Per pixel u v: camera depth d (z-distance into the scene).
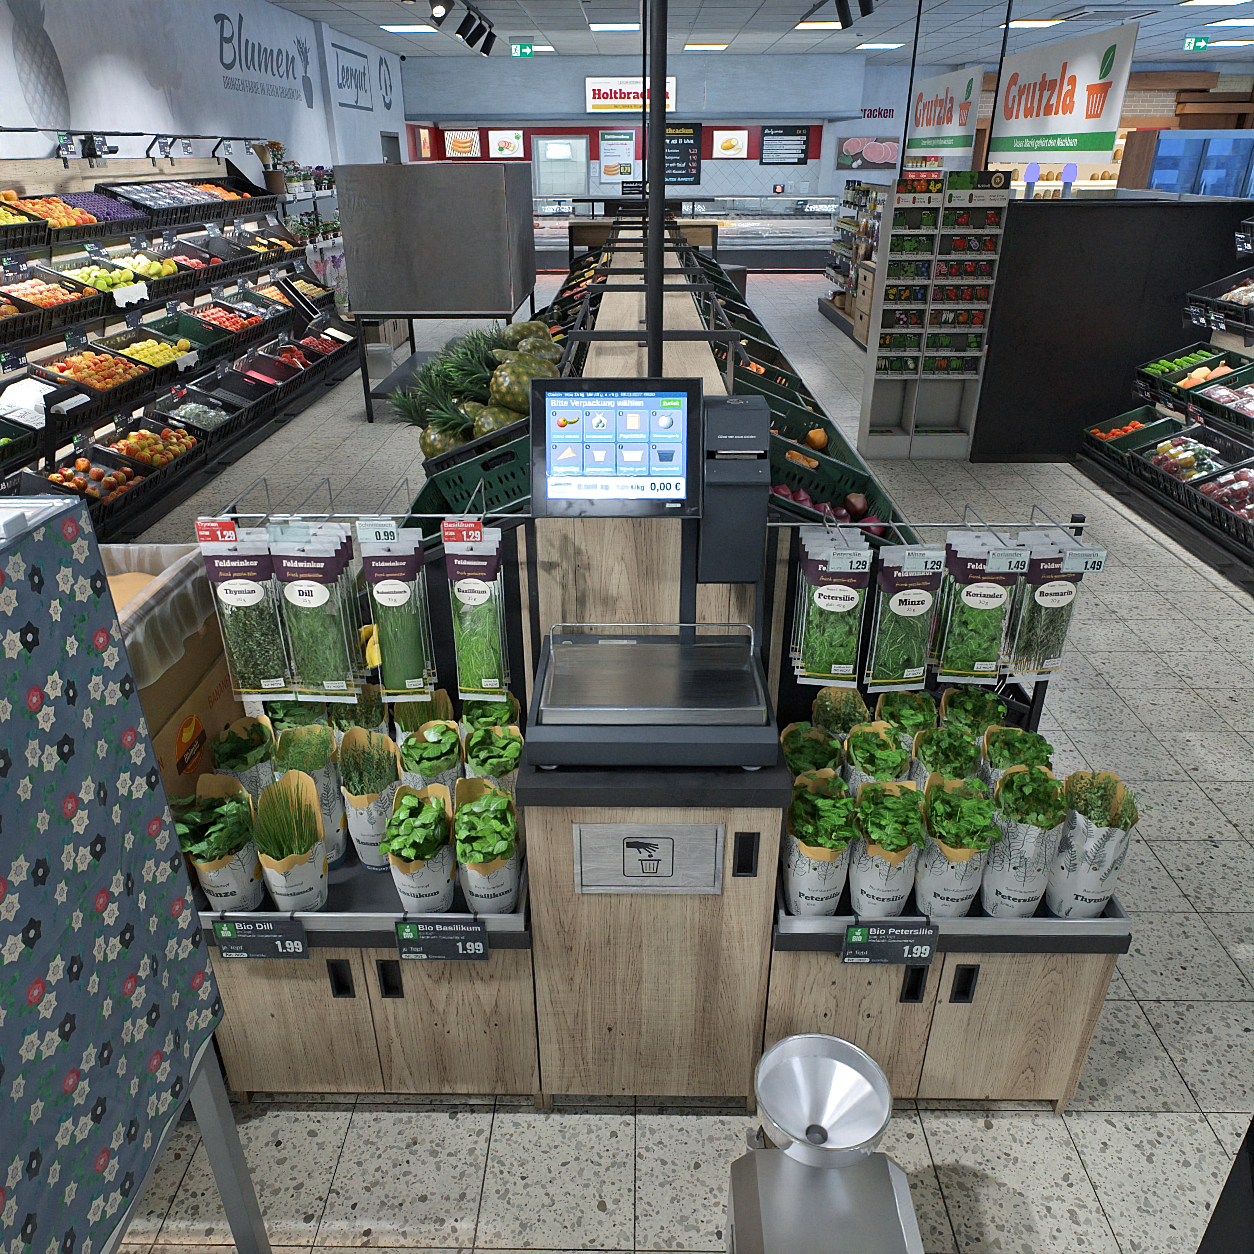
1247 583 4.269
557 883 1.721
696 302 4.510
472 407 2.656
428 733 1.885
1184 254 5.643
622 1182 1.883
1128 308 5.785
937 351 6.020
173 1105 1.210
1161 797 2.998
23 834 0.911
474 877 1.721
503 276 6.739
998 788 1.744
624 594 2.048
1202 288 5.557
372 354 8.553
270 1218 1.822
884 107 17.226
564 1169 1.908
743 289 9.158
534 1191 1.867
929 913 1.772
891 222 5.657
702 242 8.117
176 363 5.936
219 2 8.501
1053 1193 1.859
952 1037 1.883
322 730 1.865
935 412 6.422
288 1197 1.859
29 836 0.920
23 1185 0.920
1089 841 1.670
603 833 1.675
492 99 15.080
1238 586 4.450
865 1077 1.682
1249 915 2.533
